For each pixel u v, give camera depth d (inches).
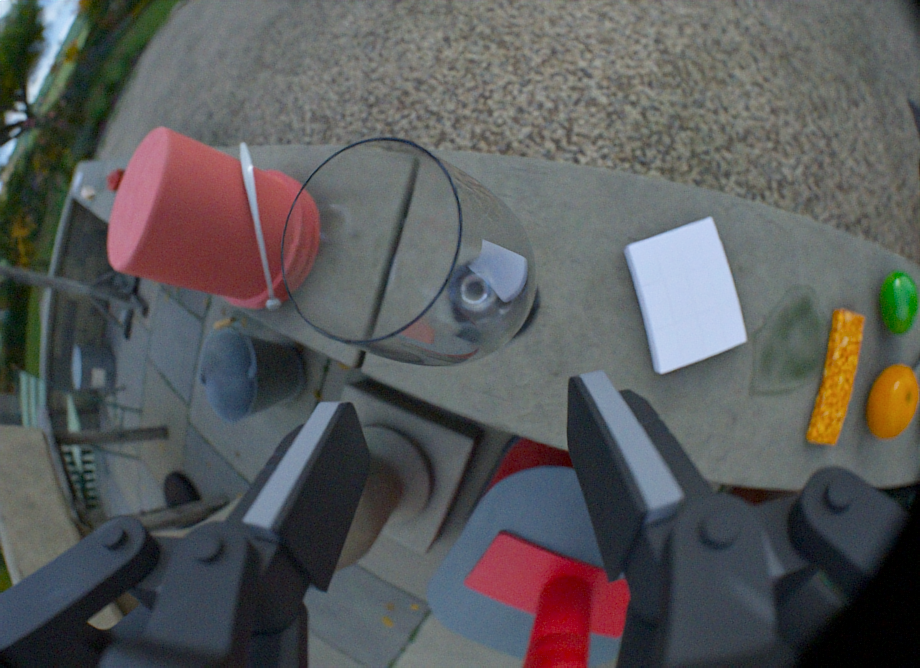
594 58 28.42
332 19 50.60
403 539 26.70
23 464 6.15
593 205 10.35
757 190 18.69
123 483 65.32
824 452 3.67
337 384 38.58
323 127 43.84
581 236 10.37
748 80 19.50
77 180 61.44
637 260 8.77
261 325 46.45
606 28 28.19
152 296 66.61
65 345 70.47
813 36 13.41
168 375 57.45
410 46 40.21
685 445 7.11
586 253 10.18
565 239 10.61
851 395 3.52
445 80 36.33
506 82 32.66
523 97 31.42
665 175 23.54
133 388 65.76
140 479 59.67
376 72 41.80
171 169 9.28
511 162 12.07
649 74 25.32
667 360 7.70
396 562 29.61
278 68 54.11
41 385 46.19
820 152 14.48
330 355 13.88
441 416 31.15
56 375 66.94
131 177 10.74
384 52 42.14
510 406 10.22
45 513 5.07
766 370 6.19
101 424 77.77
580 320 9.83
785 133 17.08
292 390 38.80
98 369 69.22
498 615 14.57
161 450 55.35
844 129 12.13
